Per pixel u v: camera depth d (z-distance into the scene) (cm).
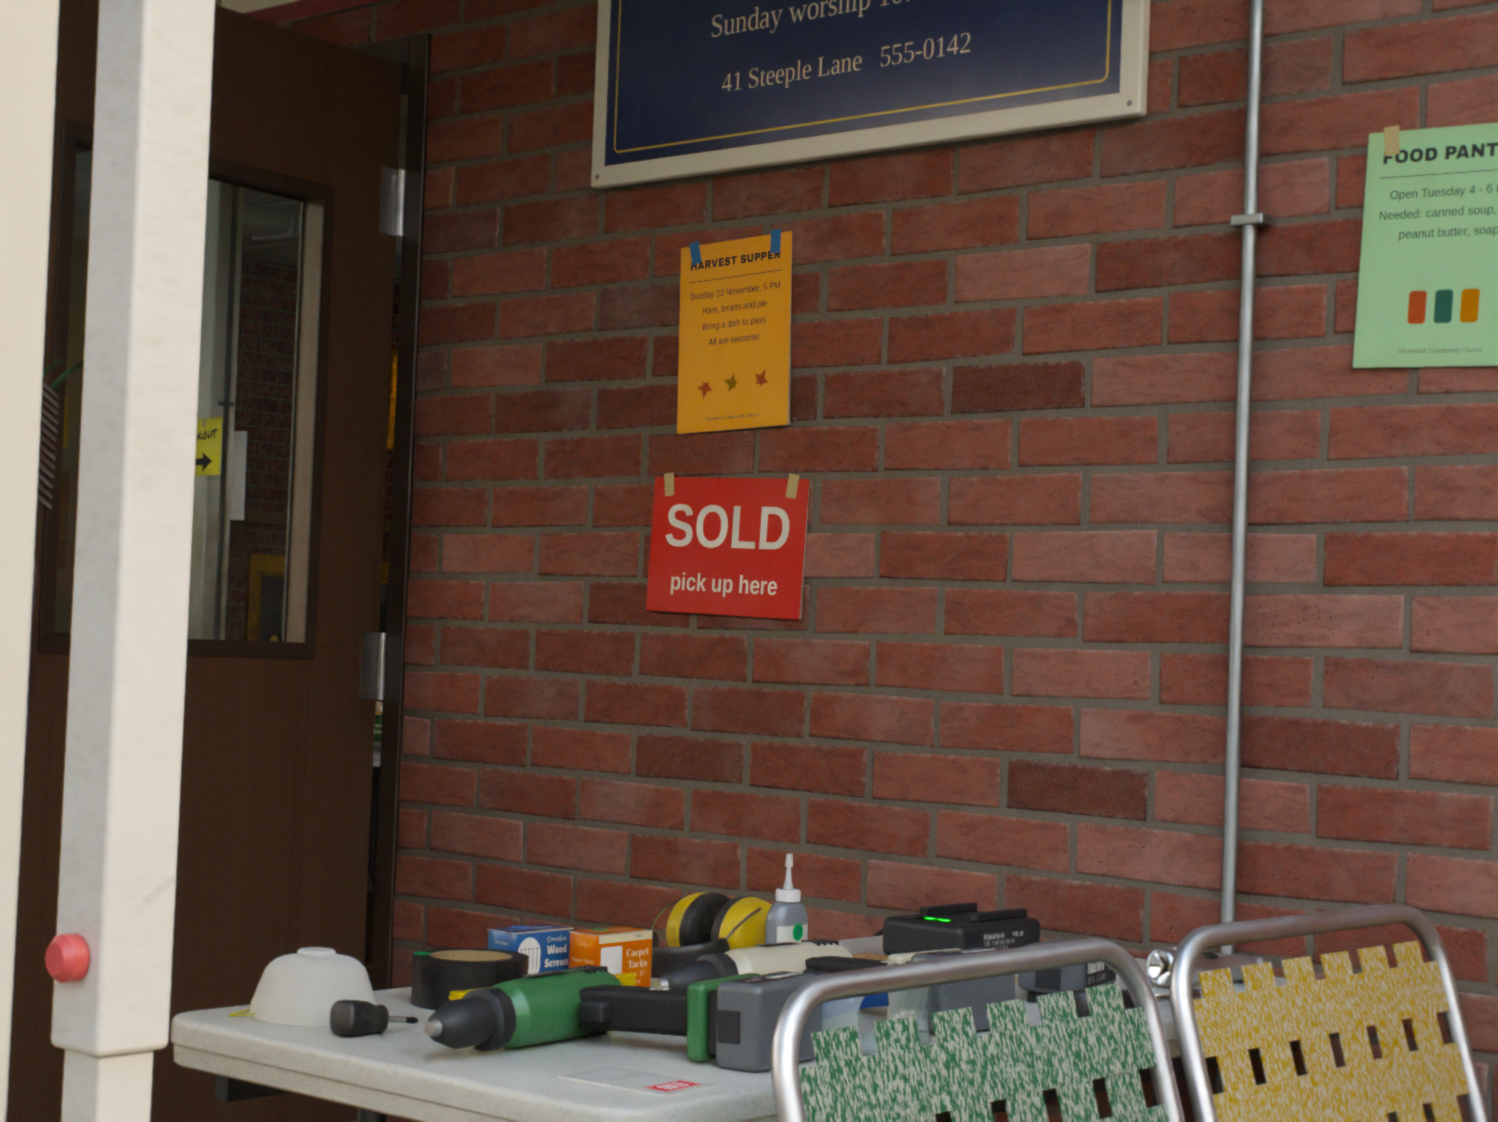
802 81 344.2
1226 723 297.3
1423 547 281.3
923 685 327.8
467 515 389.2
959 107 325.7
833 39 340.8
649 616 361.9
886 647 332.3
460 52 395.8
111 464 89.9
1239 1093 233.9
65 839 90.6
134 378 89.6
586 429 372.7
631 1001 218.1
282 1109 383.4
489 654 384.4
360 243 395.5
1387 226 286.0
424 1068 205.0
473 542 388.0
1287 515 293.0
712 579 353.3
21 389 139.3
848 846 334.8
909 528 330.9
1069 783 311.6
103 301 90.7
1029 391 318.6
